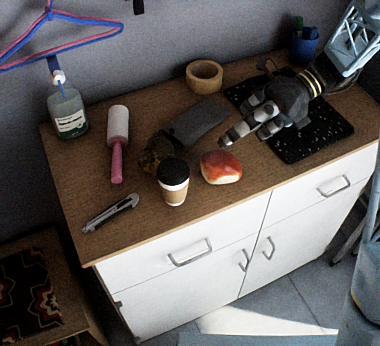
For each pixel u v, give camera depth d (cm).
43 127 97.0
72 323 110.2
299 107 73.5
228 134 73.0
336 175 98.9
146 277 91.8
